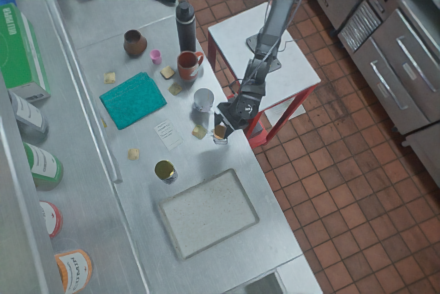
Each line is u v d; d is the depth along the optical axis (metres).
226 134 0.819
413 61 1.517
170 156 1.012
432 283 1.745
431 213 1.854
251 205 0.952
